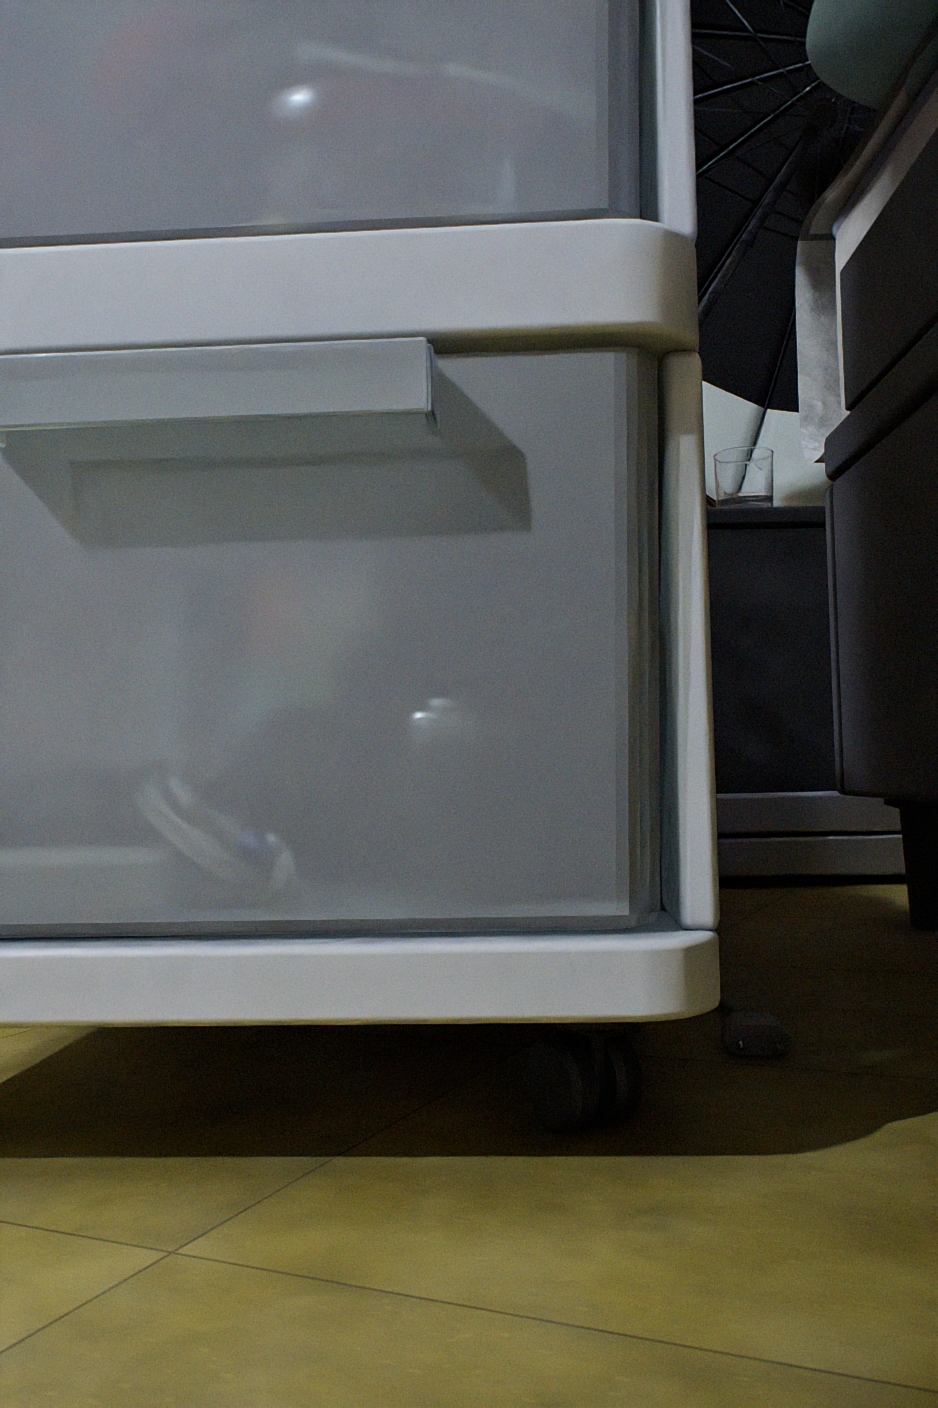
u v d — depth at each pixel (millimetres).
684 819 459
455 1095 554
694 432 466
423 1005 437
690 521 464
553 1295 341
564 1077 484
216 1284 353
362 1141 488
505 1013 435
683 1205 409
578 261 448
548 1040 496
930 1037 650
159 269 458
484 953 437
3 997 447
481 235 451
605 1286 346
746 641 1562
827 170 1741
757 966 894
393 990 438
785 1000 762
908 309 910
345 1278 355
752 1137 482
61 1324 329
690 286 463
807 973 859
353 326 452
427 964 438
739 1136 484
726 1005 723
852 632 1074
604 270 447
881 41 944
